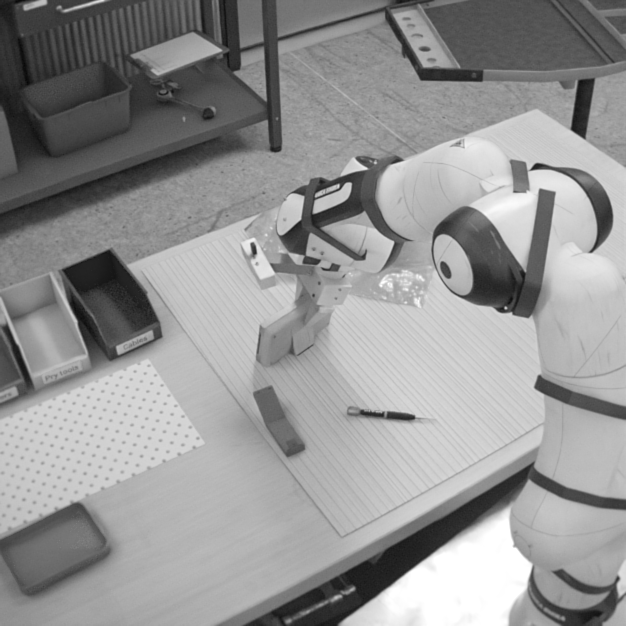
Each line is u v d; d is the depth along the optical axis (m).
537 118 2.196
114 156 3.115
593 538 0.984
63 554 1.251
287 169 3.352
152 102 3.395
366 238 1.336
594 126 3.596
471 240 0.957
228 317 1.656
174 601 1.203
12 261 2.938
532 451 1.424
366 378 1.543
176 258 1.783
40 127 3.064
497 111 3.675
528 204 0.986
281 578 1.239
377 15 4.344
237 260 1.780
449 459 1.407
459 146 1.062
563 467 0.989
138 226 3.088
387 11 2.675
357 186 1.186
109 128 3.177
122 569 1.241
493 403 1.497
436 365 1.566
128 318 1.648
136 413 1.476
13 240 3.023
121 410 1.480
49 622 1.162
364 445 1.430
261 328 1.506
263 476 1.383
